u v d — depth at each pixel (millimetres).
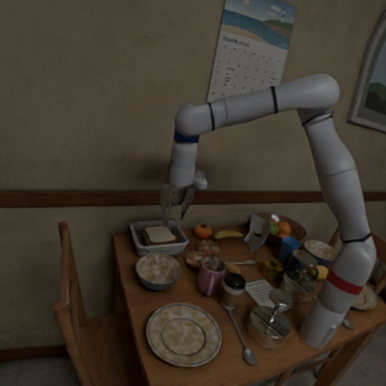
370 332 898
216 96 975
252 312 754
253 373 626
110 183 984
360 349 954
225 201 1199
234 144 1100
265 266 970
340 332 778
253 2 862
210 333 708
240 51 931
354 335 768
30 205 901
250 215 1316
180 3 797
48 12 682
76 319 756
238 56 937
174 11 803
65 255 689
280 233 1202
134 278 868
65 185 930
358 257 596
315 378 1366
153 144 976
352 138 1334
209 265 899
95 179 958
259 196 1258
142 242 1048
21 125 797
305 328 735
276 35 947
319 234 1592
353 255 604
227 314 794
